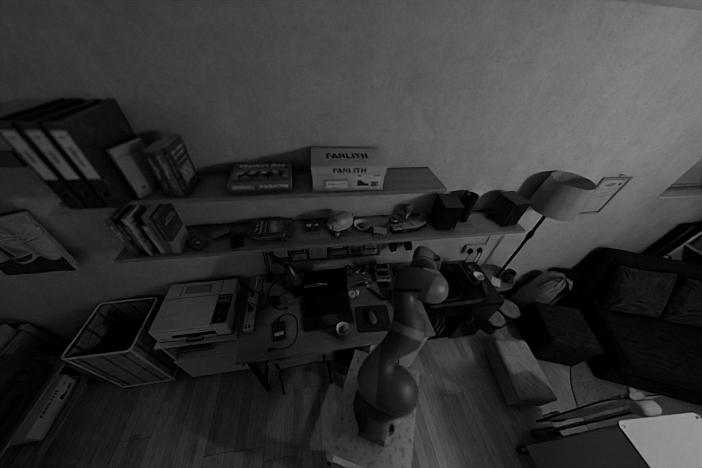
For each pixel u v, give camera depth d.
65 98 0.875
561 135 1.330
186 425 1.615
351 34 0.881
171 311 1.432
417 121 1.144
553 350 1.930
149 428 1.592
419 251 1.309
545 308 2.063
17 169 1.009
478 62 1.012
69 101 0.839
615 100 1.236
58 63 0.809
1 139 0.928
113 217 1.008
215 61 0.871
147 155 0.850
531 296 2.250
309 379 1.866
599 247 2.255
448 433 1.662
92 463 1.455
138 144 0.899
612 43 1.046
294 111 1.028
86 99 0.886
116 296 1.646
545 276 2.150
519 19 0.932
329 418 1.688
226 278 1.701
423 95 1.068
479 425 1.706
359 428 1.062
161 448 1.523
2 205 1.101
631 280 1.960
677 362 1.765
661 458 0.967
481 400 1.824
